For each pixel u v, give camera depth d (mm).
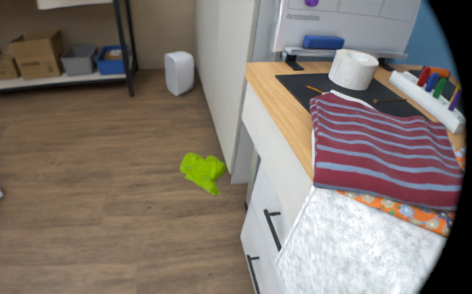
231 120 1051
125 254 933
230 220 1065
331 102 326
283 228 542
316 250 266
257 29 725
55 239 964
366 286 185
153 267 896
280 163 388
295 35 453
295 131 319
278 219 568
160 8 2003
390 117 300
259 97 441
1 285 783
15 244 928
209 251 952
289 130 336
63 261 893
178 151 1415
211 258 930
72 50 2007
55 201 1117
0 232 963
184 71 1810
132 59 2178
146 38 2155
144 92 1971
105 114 1710
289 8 417
